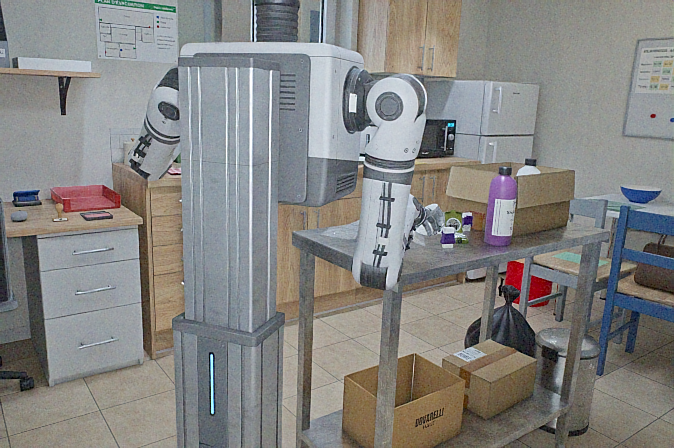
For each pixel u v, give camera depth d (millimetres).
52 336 2350
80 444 2028
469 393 1974
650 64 3447
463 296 3731
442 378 1879
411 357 1976
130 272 2492
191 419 943
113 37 2808
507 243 1633
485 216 1796
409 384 2001
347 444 1766
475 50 4397
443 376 1874
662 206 3285
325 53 853
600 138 3768
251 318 875
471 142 3838
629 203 3346
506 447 2106
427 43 3651
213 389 910
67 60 2485
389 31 3443
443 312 3434
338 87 896
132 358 2583
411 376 1998
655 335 3206
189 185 865
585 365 2122
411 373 1995
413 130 917
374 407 1683
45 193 2776
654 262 2451
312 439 1785
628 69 3570
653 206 3273
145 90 2959
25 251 2637
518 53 4222
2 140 2619
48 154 2747
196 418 938
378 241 1010
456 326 3227
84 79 2773
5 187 2667
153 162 1277
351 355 2812
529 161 1818
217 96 815
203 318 910
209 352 897
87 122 2823
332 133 894
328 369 2658
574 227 1927
